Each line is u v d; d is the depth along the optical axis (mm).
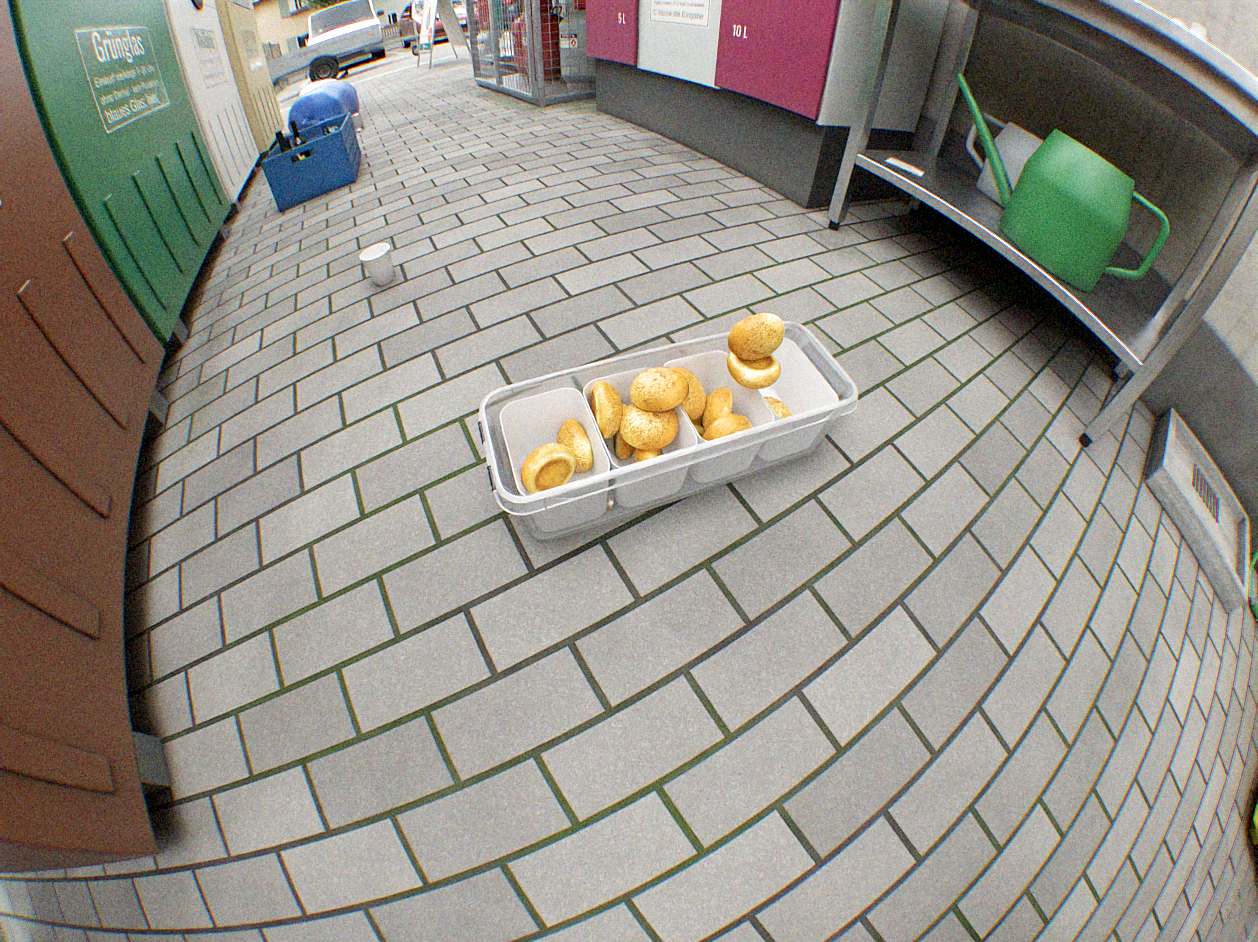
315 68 4672
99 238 472
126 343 569
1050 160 554
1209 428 615
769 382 573
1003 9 584
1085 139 667
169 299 771
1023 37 631
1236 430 521
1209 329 541
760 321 530
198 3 726
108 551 401
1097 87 535
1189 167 409
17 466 232
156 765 321
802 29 809
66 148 286
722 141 1356
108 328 505
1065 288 641
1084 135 663
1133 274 531
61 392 351
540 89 1892
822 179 1151
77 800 143
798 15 787
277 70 4358
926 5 730
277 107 2258
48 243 296
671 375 562
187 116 850
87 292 432
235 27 1208
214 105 1103
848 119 1003
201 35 855
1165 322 641
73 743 185
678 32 1167
